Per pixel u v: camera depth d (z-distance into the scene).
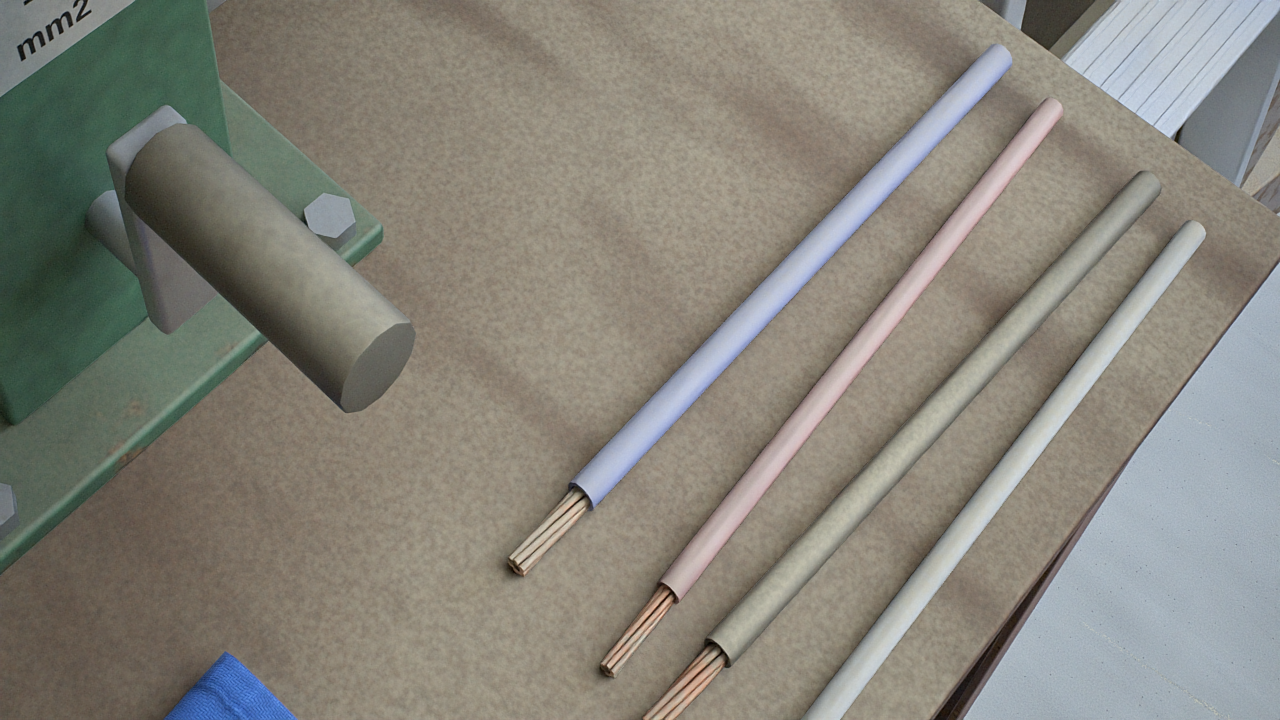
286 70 0.506
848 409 0.464
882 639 0.423
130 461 0.435
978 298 0.486
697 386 0.454
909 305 0.477
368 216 0.472
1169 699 1.347
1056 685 1.344
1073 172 0.513
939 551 0.437
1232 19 1.006
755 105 0.515
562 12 0.527
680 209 0.493
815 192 0.500
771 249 0.489
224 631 0.416
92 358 0.438
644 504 0.444
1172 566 1.407
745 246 0.488
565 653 0.421
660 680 0.420
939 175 0.508
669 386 0.452
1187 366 0.481
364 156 0.493
